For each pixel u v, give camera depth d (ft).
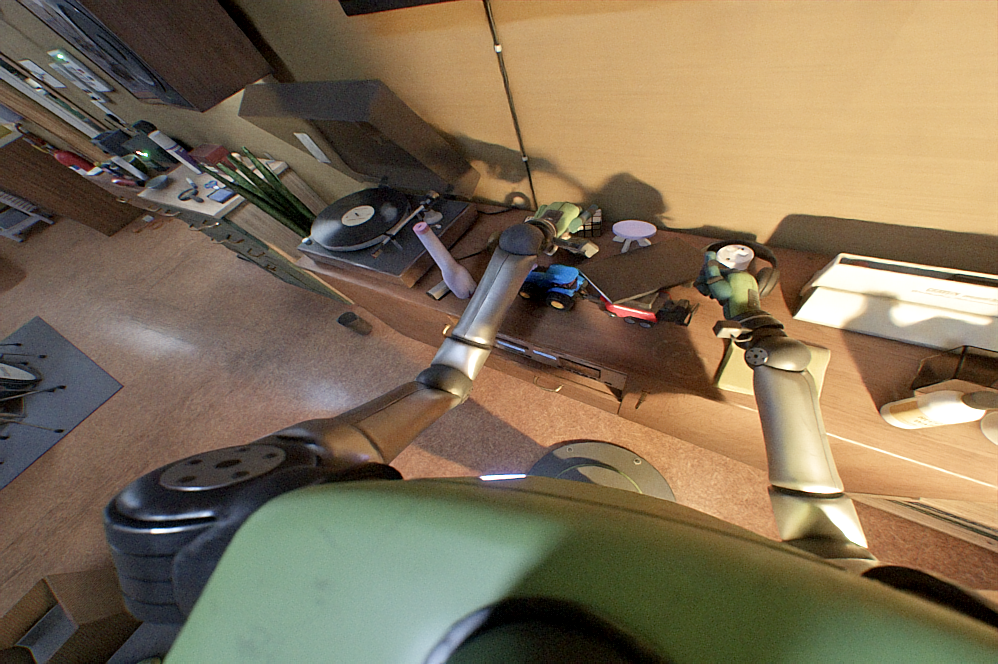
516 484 0.586
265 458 0.748
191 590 0.526
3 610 5.131
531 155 2.595
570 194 2.805
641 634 0.297
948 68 1.321
